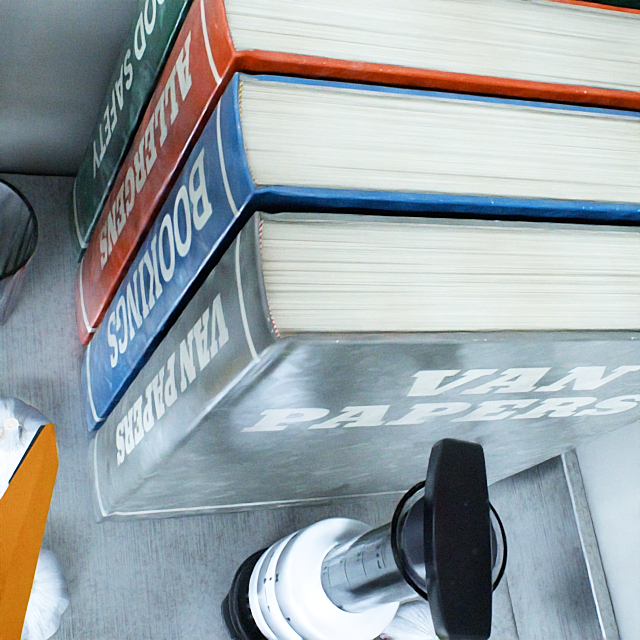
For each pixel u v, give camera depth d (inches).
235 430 17.13
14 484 10.19
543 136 16.52
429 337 14.10
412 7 16.47
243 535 24.84
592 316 15.53
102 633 22.79
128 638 22.96
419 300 14.41
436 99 15.90
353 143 15.01
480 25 16.91
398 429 18.89
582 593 24.20
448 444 17.45
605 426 21.57
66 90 23.35
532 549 26.02
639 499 23.14
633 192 16.83
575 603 24.44
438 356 14.77
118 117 20.77
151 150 18.34
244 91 14.60
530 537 26.10
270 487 22.44
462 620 16.38
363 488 24.33
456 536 16.98
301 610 20.59
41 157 25.95
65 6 20.60
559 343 15.08
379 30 16.02
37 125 24.54
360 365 14.62
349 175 14.75
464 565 16.83
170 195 17.45
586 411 19.84
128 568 23.52
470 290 14.83
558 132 16.70
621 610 23.71
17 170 26.38
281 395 15.50
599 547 24.41
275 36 15.18
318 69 15.25
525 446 22.35
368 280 14.21
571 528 24.57
